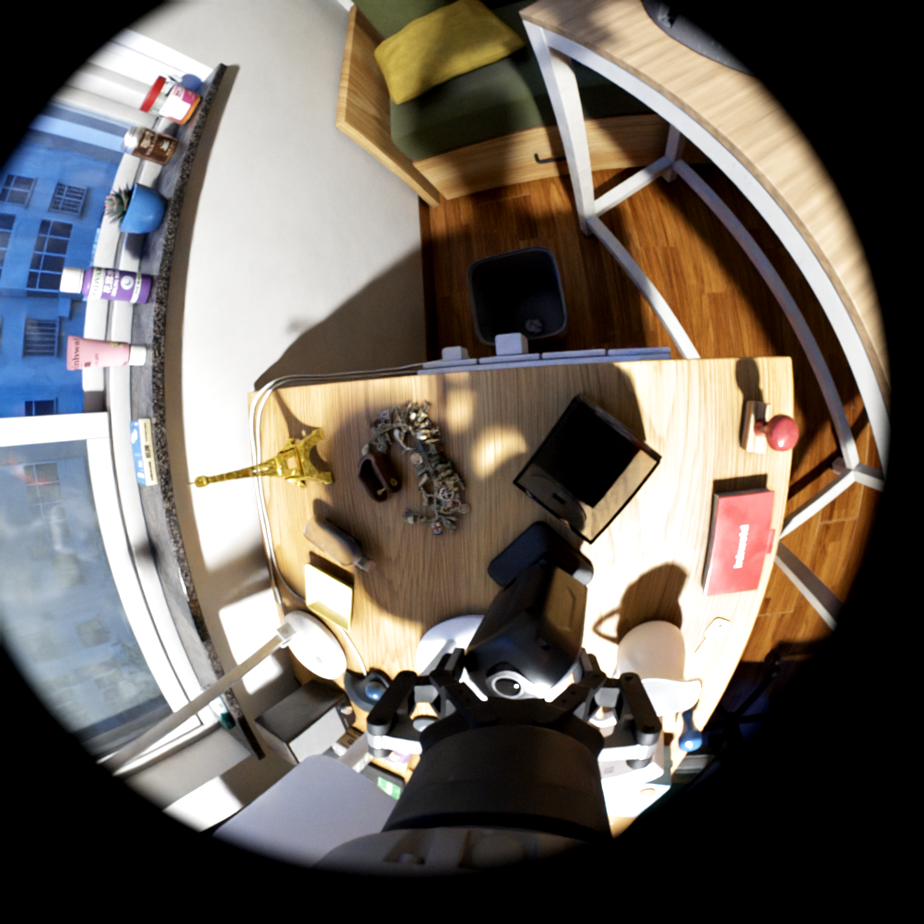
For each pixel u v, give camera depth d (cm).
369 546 40.2
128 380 42.9
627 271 74.3
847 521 43.2
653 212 77.0
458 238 110.9
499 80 57.8
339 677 45.8
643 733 7.5
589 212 73.6
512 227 101.0
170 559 38.1
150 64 28.7
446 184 98.3
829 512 48.2
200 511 44.2
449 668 16.7
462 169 89.4
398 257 96.9
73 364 28.8
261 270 55.3
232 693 38.8
